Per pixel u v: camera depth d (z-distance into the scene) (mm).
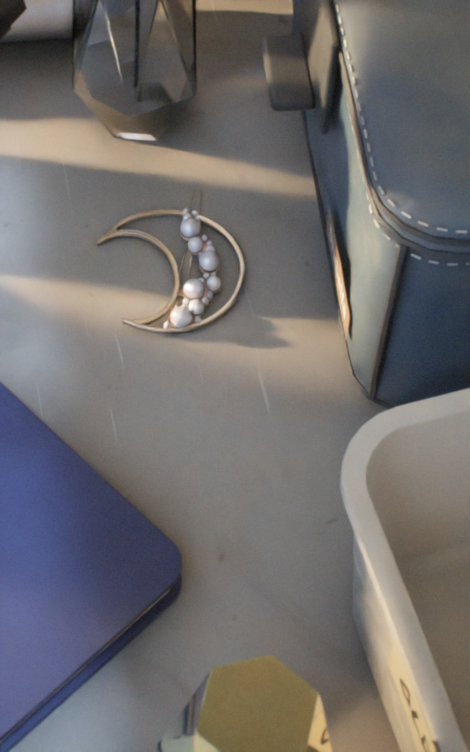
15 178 536
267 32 589
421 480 395
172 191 533
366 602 388
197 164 542
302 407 476
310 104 463
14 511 430
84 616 409
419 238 389
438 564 435
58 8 559
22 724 402
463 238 381
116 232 517
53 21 562
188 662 419
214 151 546
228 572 438
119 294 503
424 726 347
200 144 549
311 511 452
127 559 421
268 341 492
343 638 425
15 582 415
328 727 407
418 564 434
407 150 392
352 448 364
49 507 431
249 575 437
